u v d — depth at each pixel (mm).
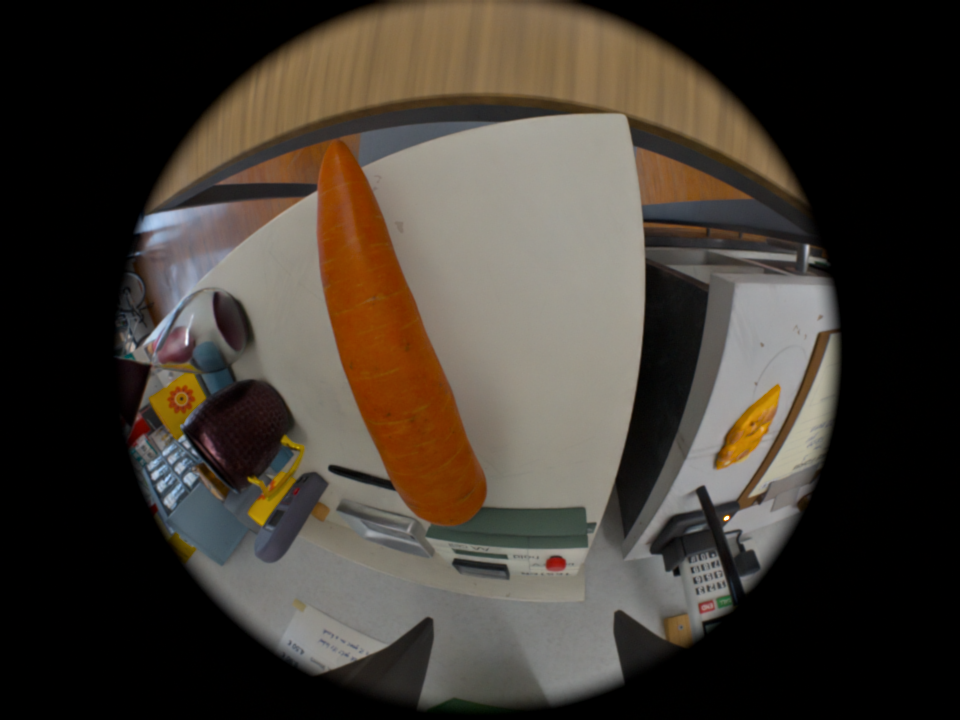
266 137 119
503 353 148
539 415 163
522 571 217
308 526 387
